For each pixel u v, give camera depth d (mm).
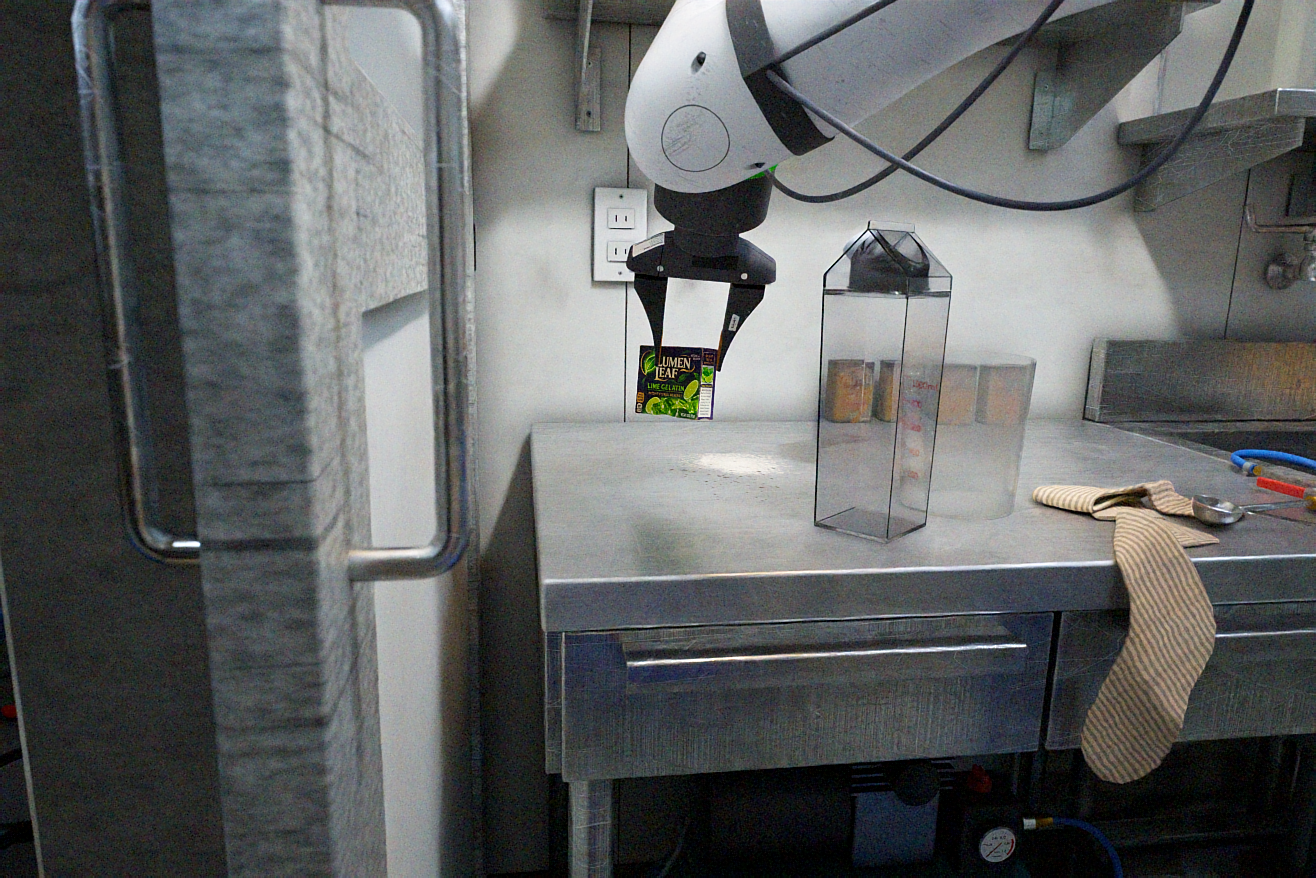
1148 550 689
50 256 364
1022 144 1233
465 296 284
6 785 1444
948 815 1139
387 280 387
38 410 376
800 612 655
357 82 319
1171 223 1289
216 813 424
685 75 536
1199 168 1149
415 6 262
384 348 456
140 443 295
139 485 297
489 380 1194
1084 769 1379
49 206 361
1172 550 691
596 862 703
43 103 353
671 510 799
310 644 255
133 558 394
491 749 1305
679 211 736
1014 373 1236
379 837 350
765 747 685
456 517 294
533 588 1263
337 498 277
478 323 1176
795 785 1053
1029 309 1285
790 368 1251
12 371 371
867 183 542
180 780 418
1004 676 703
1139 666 671
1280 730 754
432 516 694
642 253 800
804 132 538
